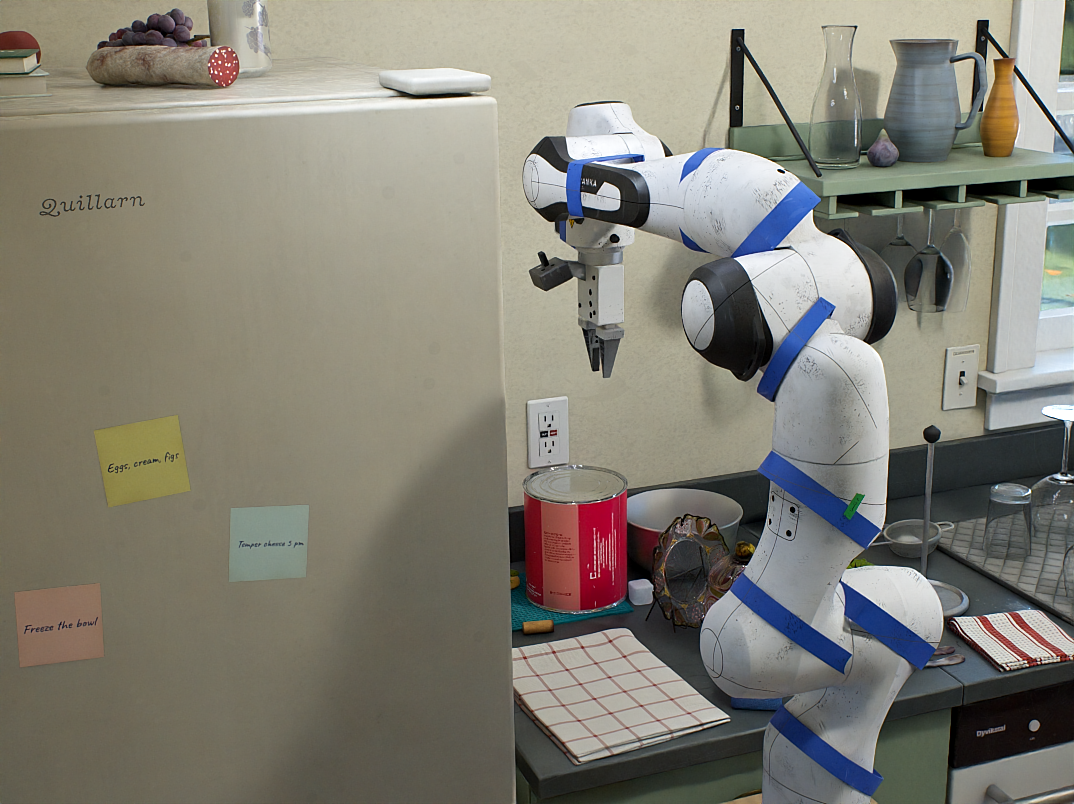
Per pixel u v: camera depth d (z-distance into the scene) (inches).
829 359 52.22
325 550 56.40
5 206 48.96
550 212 66.66
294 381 54.16
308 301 53.54
